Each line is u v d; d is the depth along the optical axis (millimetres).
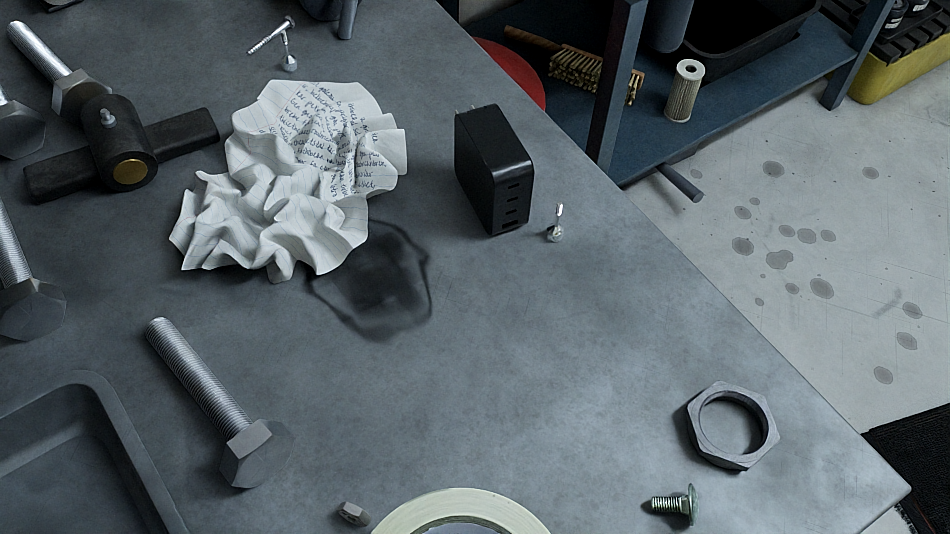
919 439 1478
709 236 1733
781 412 531
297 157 636
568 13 1854
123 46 707
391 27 729
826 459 514
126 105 623
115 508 483
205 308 564
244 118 624
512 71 1392
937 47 1938
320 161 633
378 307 567
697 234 1735
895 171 1847
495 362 546
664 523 489
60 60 668
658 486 501
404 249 594
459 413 525
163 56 701
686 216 1761
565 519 489
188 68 693
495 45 1441
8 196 613
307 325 558
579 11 1859
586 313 569
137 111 665
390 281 579
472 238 602
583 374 542
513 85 692
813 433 523
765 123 1920
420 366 543
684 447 516
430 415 524
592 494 498
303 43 714
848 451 517
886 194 1809
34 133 627
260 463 480
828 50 1806
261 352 546
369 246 596
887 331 1614
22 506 482
